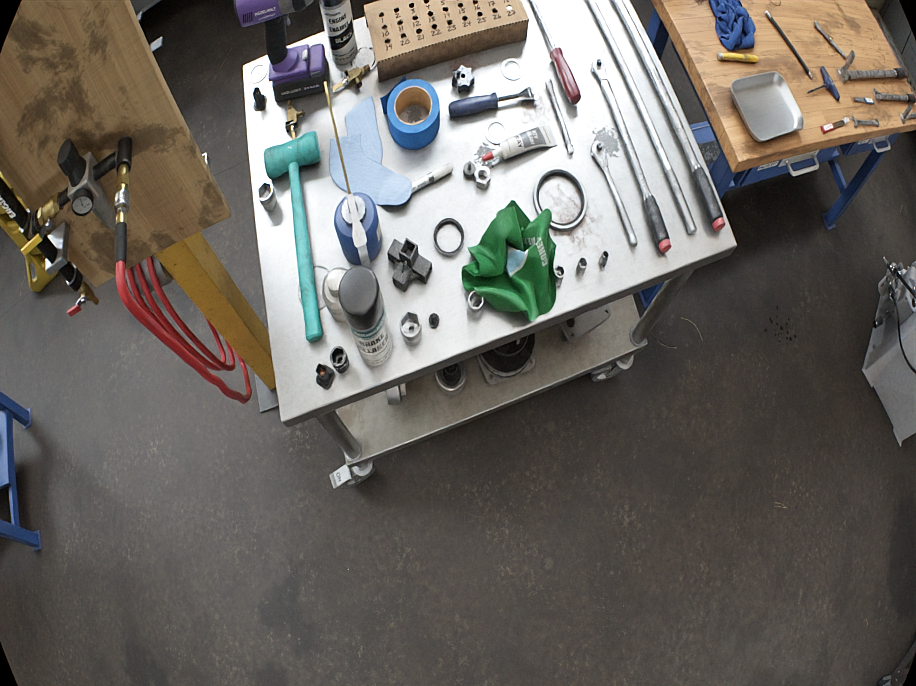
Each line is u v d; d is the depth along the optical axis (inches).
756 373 74.80
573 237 41.97
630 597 66.97
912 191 86.73
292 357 39.31
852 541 67.58
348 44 44.59
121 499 68.70
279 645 64.80
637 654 65.00
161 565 66.64
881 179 86.32
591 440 72.26
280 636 65.12
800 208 82.58
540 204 42.67
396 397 58.91
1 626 59.93
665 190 43.29
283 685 63.43
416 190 42.57
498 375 60.45
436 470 71.09
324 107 44.94
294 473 70.65
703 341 75.96
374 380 38.96
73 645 61.61
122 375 73.53
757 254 79.86
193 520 68.54
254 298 76.84
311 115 44.74
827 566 66.86
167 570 66.52
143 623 64.19
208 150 83.55
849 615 64.28
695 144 44.64
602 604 66.79
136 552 66.85
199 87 87.22
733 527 69.08
